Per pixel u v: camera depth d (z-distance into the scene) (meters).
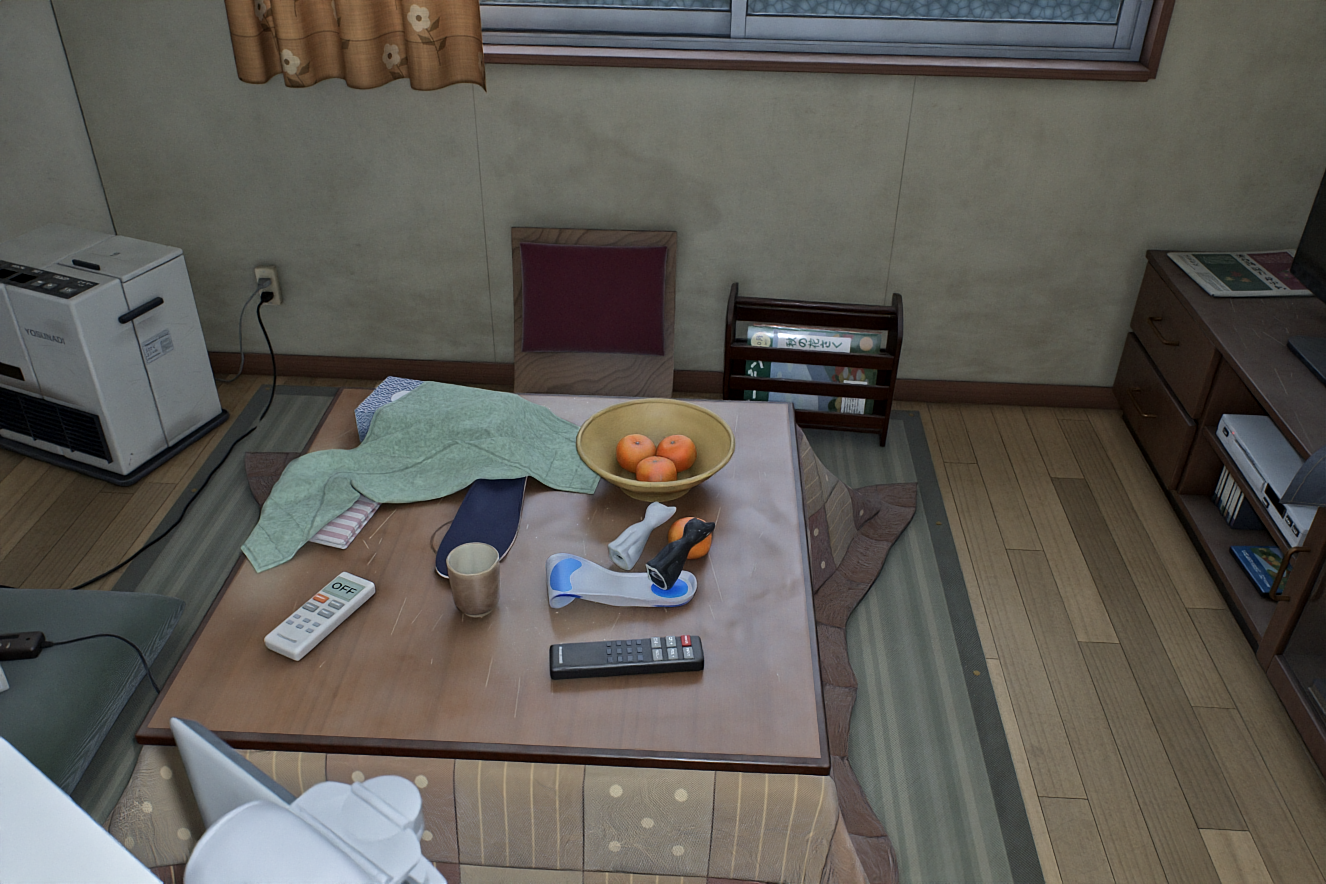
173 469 2.353
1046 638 1.946
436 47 2.142
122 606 1.810
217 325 2.636
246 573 1.482
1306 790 1.670
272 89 2.313
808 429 2.516
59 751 1.571
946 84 2.227
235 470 2.348
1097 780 1.681
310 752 1.246
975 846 1.575
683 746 1.239
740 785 1.227
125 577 2.048
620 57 2.206
